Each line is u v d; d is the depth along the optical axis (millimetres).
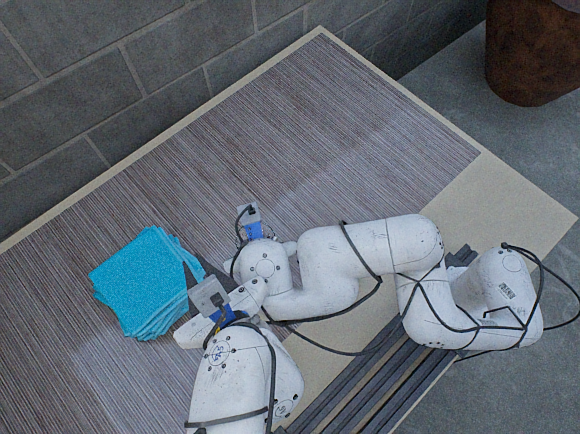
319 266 583
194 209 1128
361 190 1151
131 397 933
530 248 1080
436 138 1222
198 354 971
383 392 900
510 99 2168
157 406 926
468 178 1167
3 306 1019
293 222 1111
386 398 932
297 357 969
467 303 851
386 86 1304
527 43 1790
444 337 595
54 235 1097
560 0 1622
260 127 1240
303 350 976
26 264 1064
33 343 982
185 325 547
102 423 912
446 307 601
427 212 1124
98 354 972
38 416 918
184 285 944
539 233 1098
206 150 1207
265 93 1294
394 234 563
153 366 961
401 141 1218
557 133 2124
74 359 967
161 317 921
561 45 1718
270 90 1299
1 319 1006
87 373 954
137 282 948
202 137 1226
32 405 927
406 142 1217
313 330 995
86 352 974
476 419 1579
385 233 568
